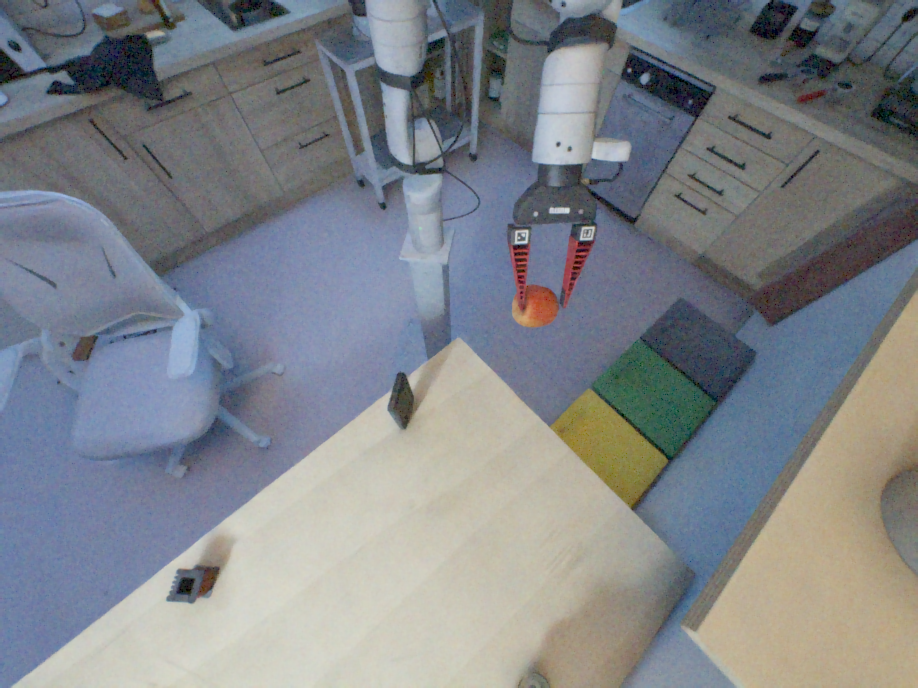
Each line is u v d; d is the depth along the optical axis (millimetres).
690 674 467
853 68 1469
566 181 436
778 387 949
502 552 599
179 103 1535
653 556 600
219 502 1530
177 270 2072
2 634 1321
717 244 1892
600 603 570
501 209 2332
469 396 720
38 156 1363
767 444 767
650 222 2181
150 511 1510
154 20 1512
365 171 2174
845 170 1356
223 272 2071
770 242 1696
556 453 673
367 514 621
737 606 216
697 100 1561
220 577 577
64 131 1364
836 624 213
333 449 669
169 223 1833
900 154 1226
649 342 1261
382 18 497
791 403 827
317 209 2306
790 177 1460
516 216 473
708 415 1200
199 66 1497
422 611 561
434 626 553
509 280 2078
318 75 1827
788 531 235
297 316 1947
